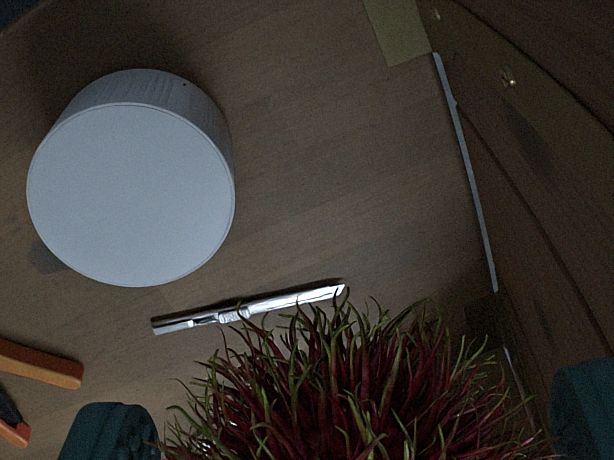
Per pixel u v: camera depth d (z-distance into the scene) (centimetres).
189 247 27.2
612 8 7.3
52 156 23.0
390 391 6.9
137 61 26.9
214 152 24.1
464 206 35.3
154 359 41.7
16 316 37.4
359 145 31.8
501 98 18.4
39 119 28.2
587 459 6.4
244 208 33.8
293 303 38.7
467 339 44.1
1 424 42.6
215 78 28.2
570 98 11.1
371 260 37.6
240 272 37.1
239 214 34.1
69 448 7.9
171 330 38.9
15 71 26.0
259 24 26.4
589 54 9.2
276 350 8.5
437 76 29.3
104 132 22.6
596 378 6.9
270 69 28.1
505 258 31.6
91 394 43.8
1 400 41.3
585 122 10.8
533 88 13.7
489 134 23.3
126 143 23.1
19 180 30.5
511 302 35.5
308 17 26.4
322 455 6.6
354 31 27.1
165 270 28.0
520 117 16.9
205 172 24.6
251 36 26.8
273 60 27.8
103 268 27.5
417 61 28.5
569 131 12.1
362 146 31.8
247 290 38.2
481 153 27.4
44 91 27.1
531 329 29.5
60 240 26.0
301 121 30.4
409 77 29.1
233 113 29.6
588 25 8.6
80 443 7.9
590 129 10.6
